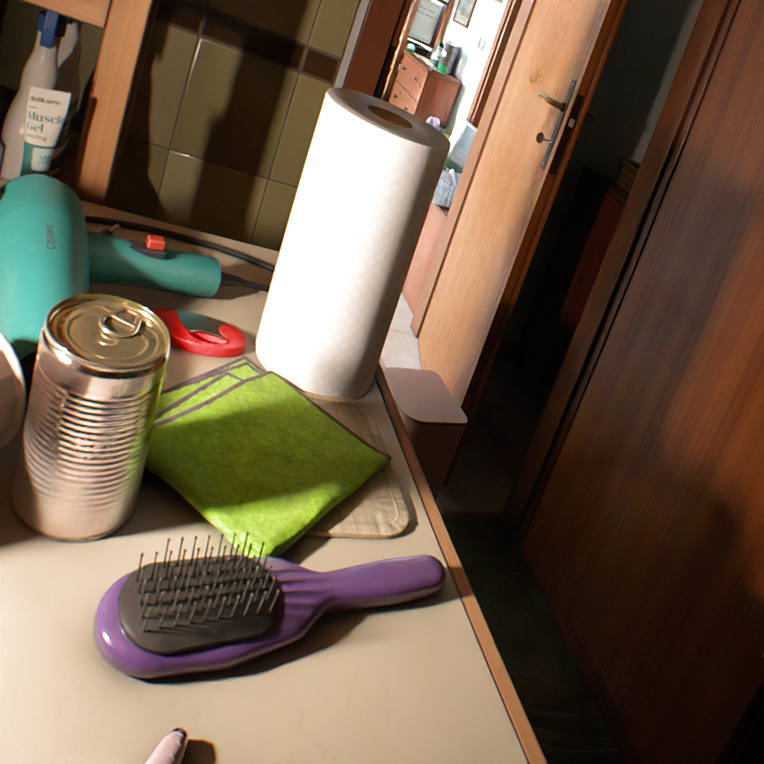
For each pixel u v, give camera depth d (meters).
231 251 0.776
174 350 0.577
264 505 0.458
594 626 1.660
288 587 0.399
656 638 1.484
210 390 0.545
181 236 0.750
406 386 1.962
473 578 1.817
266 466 0.493
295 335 0.605
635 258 1.890
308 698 0.360
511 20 4.681
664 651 1.455
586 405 1.896
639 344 1.770
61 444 0.355
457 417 1.939
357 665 0.394
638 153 3.119
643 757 1.426
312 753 0.334
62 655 0.317
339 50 1.335
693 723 1.341
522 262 1.994
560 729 1.490
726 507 1.415
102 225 0.695
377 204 0.587
